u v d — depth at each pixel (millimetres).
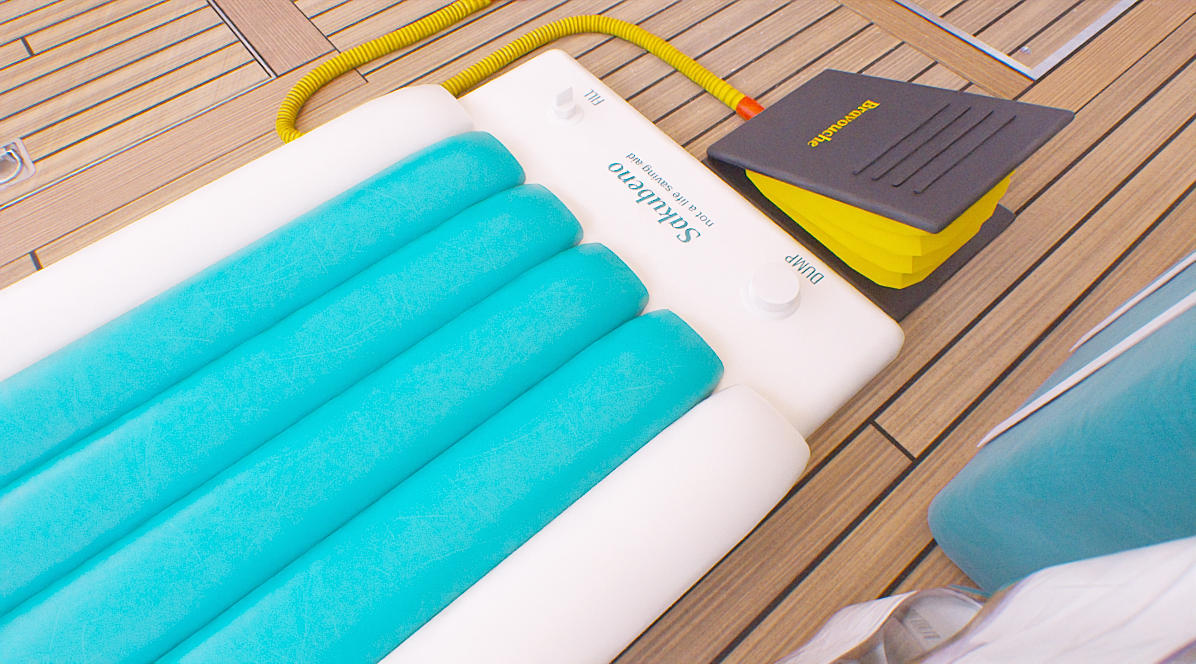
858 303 534
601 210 589
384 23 810
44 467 442
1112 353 362
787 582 474
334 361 478
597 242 555
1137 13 788
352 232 534
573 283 504
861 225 560
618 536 405
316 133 592
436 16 784
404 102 611
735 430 442
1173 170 662
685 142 697
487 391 466
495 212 540
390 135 593
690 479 422
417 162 568
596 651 385
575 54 773
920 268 560
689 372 473
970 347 567
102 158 704
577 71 684
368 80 758
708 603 468
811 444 526
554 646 377
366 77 761
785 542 488
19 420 455
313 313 495
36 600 403
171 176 689
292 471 430
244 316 503
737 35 784
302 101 729
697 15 805
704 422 450
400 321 494
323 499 427
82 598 393
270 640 379
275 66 774
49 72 777
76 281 511
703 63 760
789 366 506
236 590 409
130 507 432
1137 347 330
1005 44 765
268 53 786
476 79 739
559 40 787
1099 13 789
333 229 532
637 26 767
